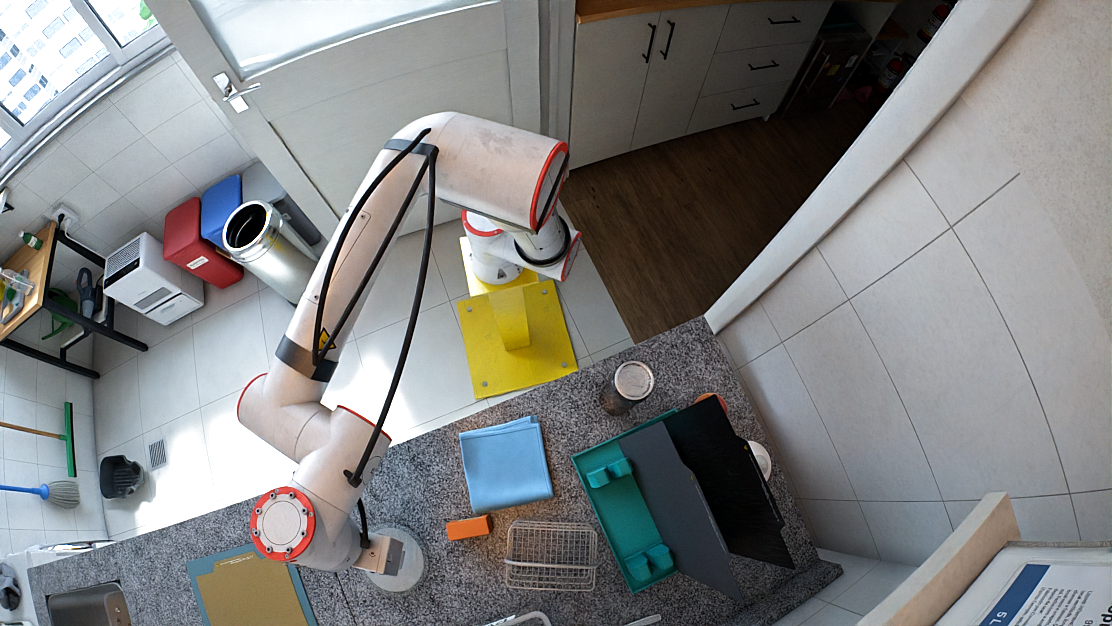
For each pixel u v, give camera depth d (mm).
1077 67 140
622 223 1938
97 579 605
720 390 791
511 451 745
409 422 1630
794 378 695
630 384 629
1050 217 212
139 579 623
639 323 1770
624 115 1728
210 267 1653
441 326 1768
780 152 2116
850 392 560
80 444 1424
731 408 778
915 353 419
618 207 1968
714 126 2047
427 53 1109
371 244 488
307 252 1625
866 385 522
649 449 588
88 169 1136
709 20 1359
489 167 471
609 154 1950
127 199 1377
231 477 1526
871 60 2424
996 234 273
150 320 1781
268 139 1160
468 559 687
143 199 1434
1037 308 247
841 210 454
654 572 672
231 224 1389
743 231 1929
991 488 328
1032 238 236
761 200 1996
